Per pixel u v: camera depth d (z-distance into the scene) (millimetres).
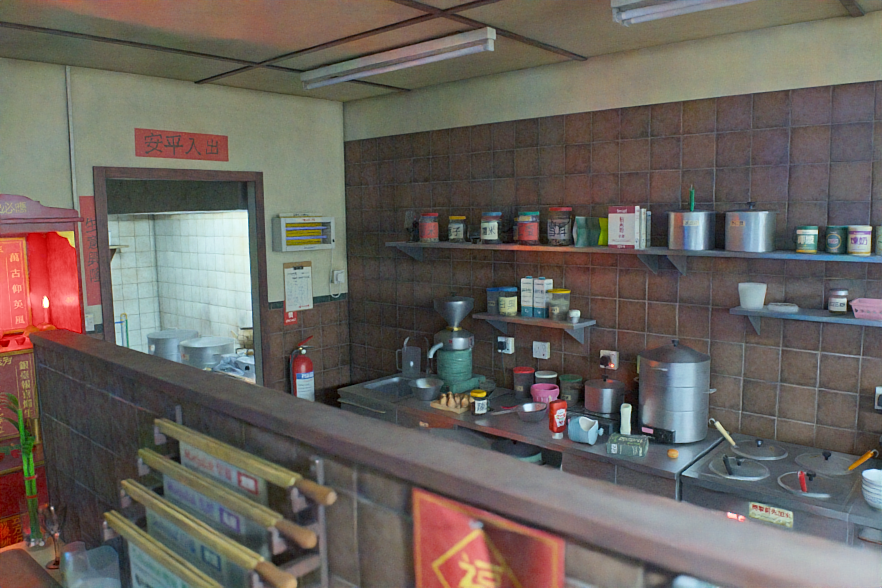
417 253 4127
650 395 2880
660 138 3090
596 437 2891
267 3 2368
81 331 2979
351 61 3224
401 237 4275
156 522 1250
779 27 2698
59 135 3207
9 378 3085
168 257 6399
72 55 3014
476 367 3966
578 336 3420
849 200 2595
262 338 4162
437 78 3776
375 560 1011
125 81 3428
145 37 2762
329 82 3370
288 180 4241
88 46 2868
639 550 700
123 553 1695
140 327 6505
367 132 4390
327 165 4466
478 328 3928
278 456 1158
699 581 671
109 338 3451
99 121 3346
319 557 1080
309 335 4451
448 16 2535
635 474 2680
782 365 2826
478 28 2708
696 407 2821
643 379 2920
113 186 5421
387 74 3646
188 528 1144
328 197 4491
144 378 1463
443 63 3396
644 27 2742
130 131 3469
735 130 2864
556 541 777
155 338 5567
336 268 4586
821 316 2527
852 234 2424
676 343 2925
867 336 2598
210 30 2693
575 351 3507
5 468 2773
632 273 3251
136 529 1235
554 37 2903
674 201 3076
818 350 2725
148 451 1345
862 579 590
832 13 2506
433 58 2899
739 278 2914
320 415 1134
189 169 3722
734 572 633
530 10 2507
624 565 727
